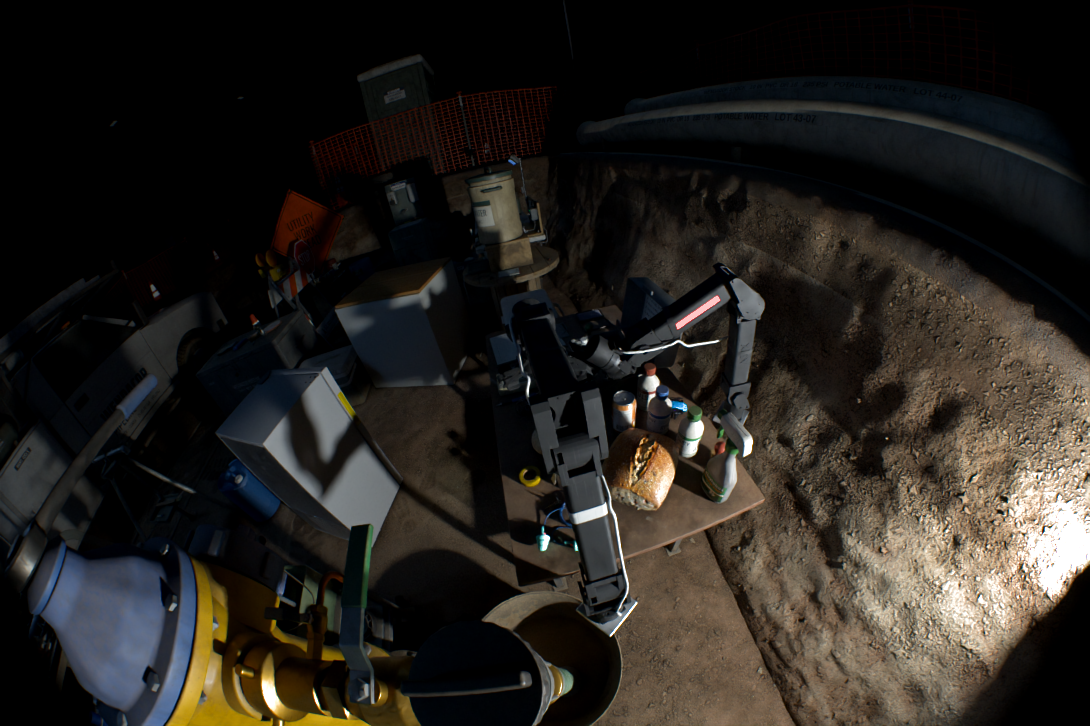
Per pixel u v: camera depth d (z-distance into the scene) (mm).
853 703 441
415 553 1405
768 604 886
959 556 352
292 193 3116
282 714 177
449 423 2099
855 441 770
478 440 1949
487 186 1822
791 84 1118
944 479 444
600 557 442
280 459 971
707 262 1543
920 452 530
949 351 446
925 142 428
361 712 189
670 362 952
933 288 474
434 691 143
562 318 1407
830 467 847
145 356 1974
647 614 1067
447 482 1731
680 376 1766
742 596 996
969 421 388
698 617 1008
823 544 799
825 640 640
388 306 2021
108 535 1274
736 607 996
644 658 930
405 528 1520
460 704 152
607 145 2959
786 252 1006
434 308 2150
